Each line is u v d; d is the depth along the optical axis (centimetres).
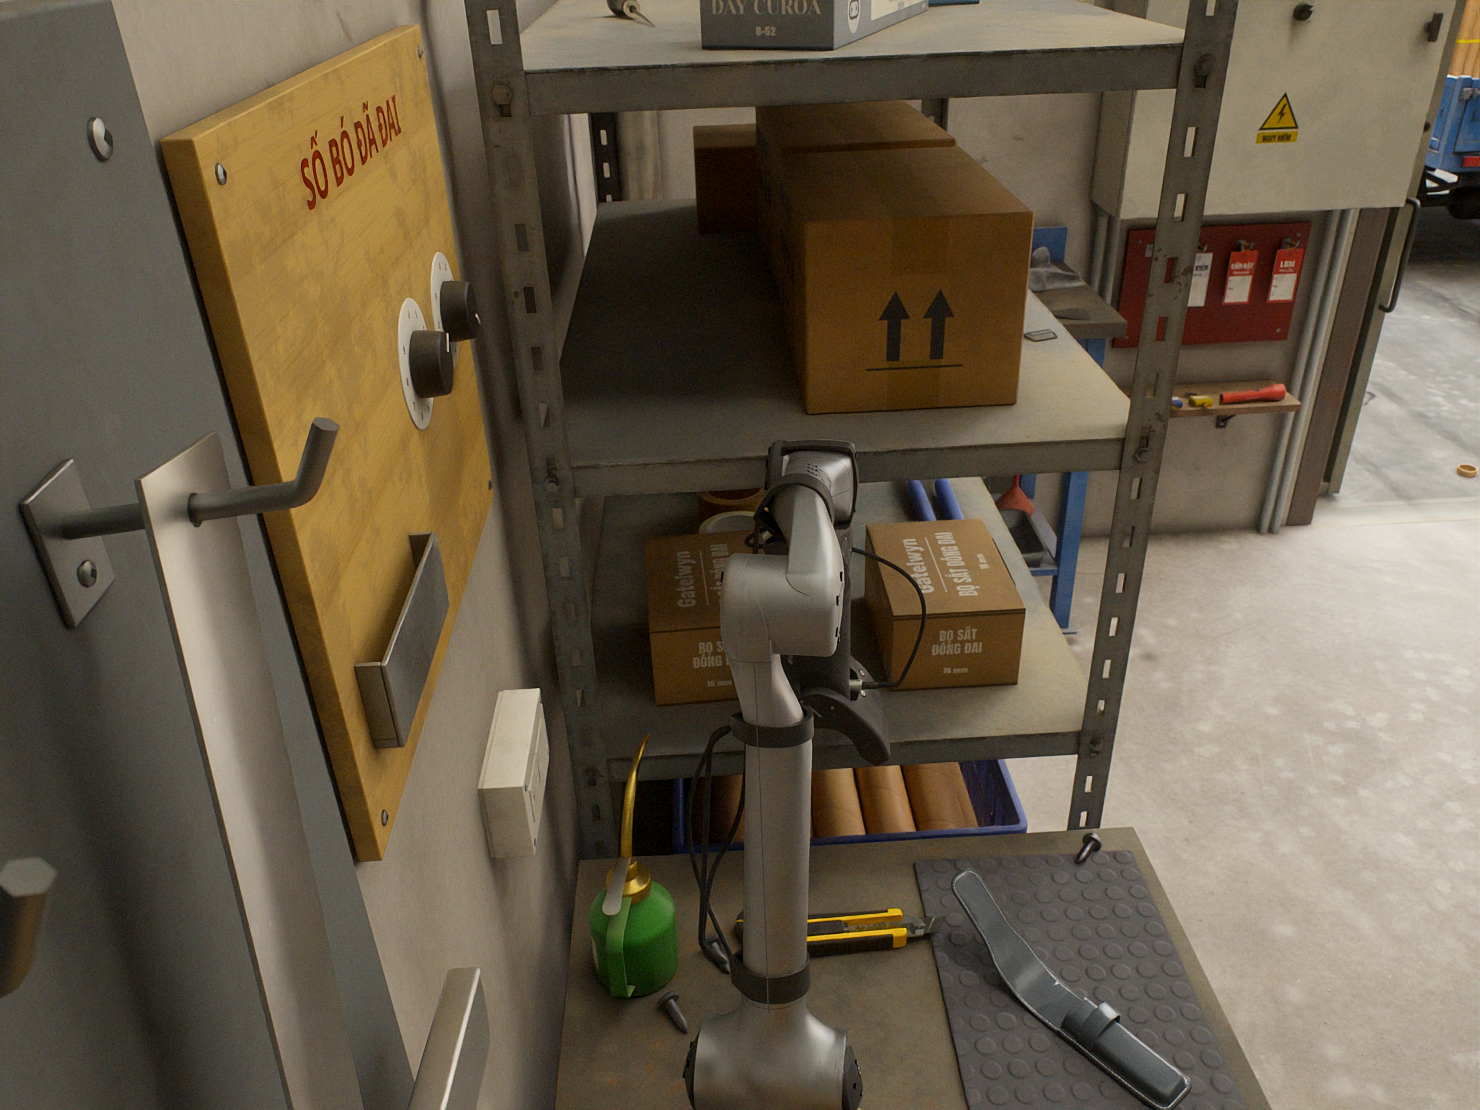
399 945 63.1
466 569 78.9
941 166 115.9
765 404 109.9
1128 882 112.1
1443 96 501.6
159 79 39.9
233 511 25.0
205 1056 30.8
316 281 51.0
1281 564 325.9
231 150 42.3
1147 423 100.0
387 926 61.0
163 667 29.6
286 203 47.7
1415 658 285.1
